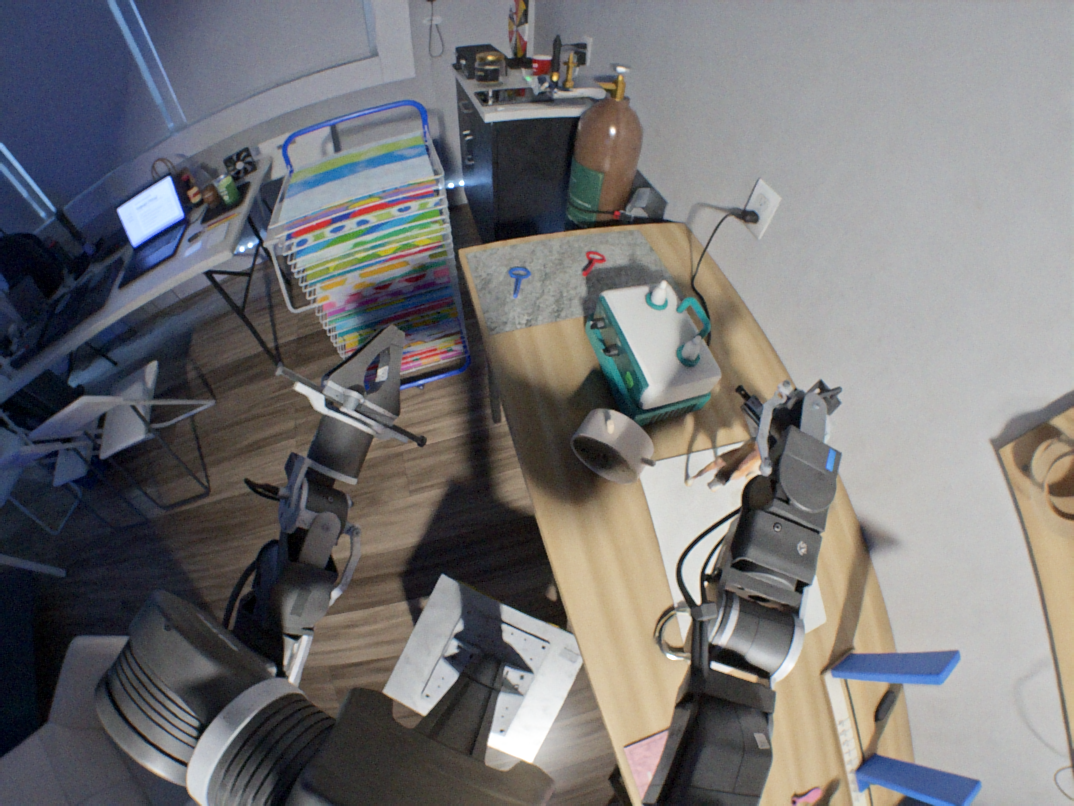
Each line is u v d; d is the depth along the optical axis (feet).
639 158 2.894
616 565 1.810
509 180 3.984
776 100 1.535
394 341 1.231
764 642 0.765
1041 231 0.523
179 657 0.395
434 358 4.519
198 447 4.561
